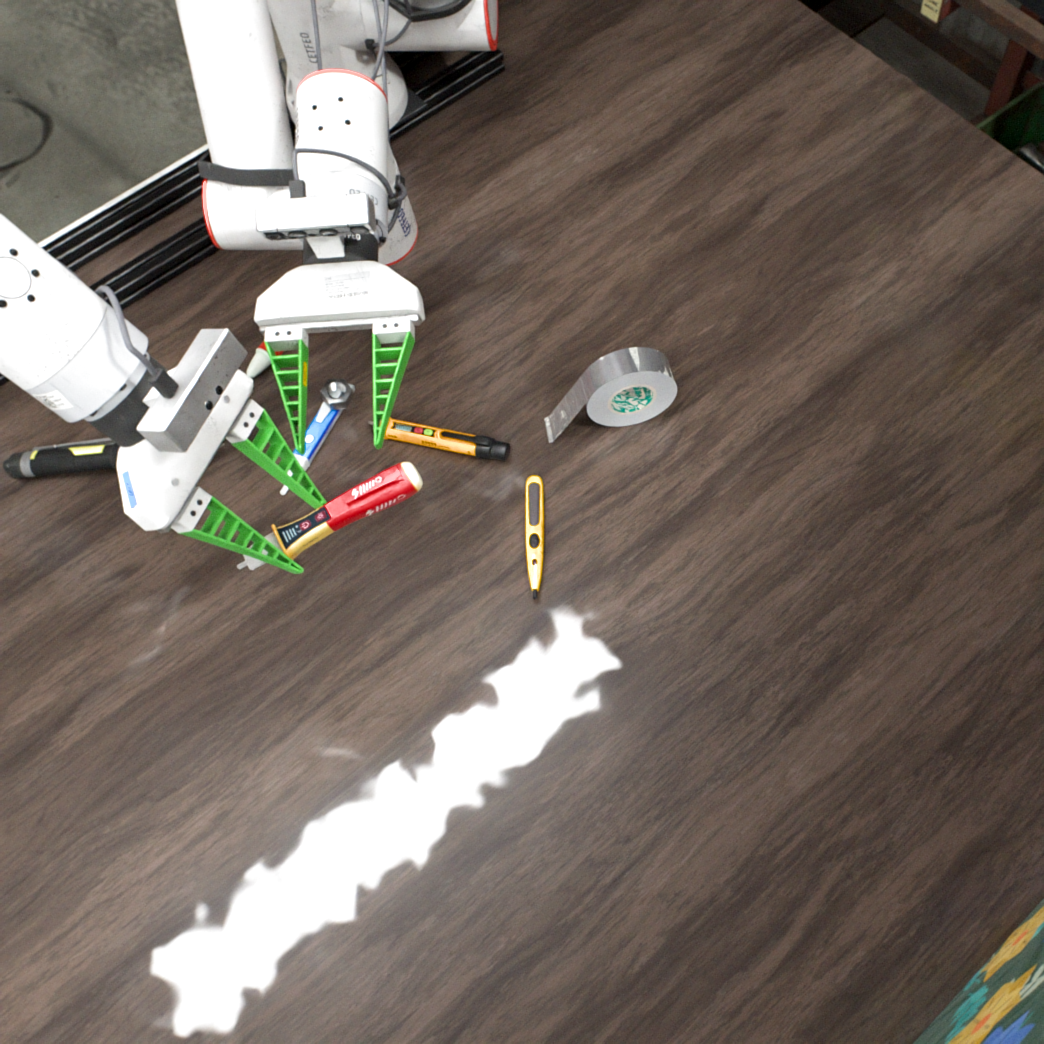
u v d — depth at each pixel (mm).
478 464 1233
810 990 1003
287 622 1152
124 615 1154
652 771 1088
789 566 1183
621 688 1124
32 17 2575
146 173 2375
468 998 999
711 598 1166
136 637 1144
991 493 1222
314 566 1179
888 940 1022
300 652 1138
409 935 1021
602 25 1530
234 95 992
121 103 2461
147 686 1121
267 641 1143
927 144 1440
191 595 1164
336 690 1121
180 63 2514
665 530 1200
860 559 1187
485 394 1272
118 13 2582
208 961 1011
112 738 1098
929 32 2521
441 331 1310
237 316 1317
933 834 1063
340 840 1057
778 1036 987
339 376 1282
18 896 1034
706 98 1472
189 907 1031
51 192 2350
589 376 1188
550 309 1324
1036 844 1060
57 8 2588
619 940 1020
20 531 1195
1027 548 1193
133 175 2372
